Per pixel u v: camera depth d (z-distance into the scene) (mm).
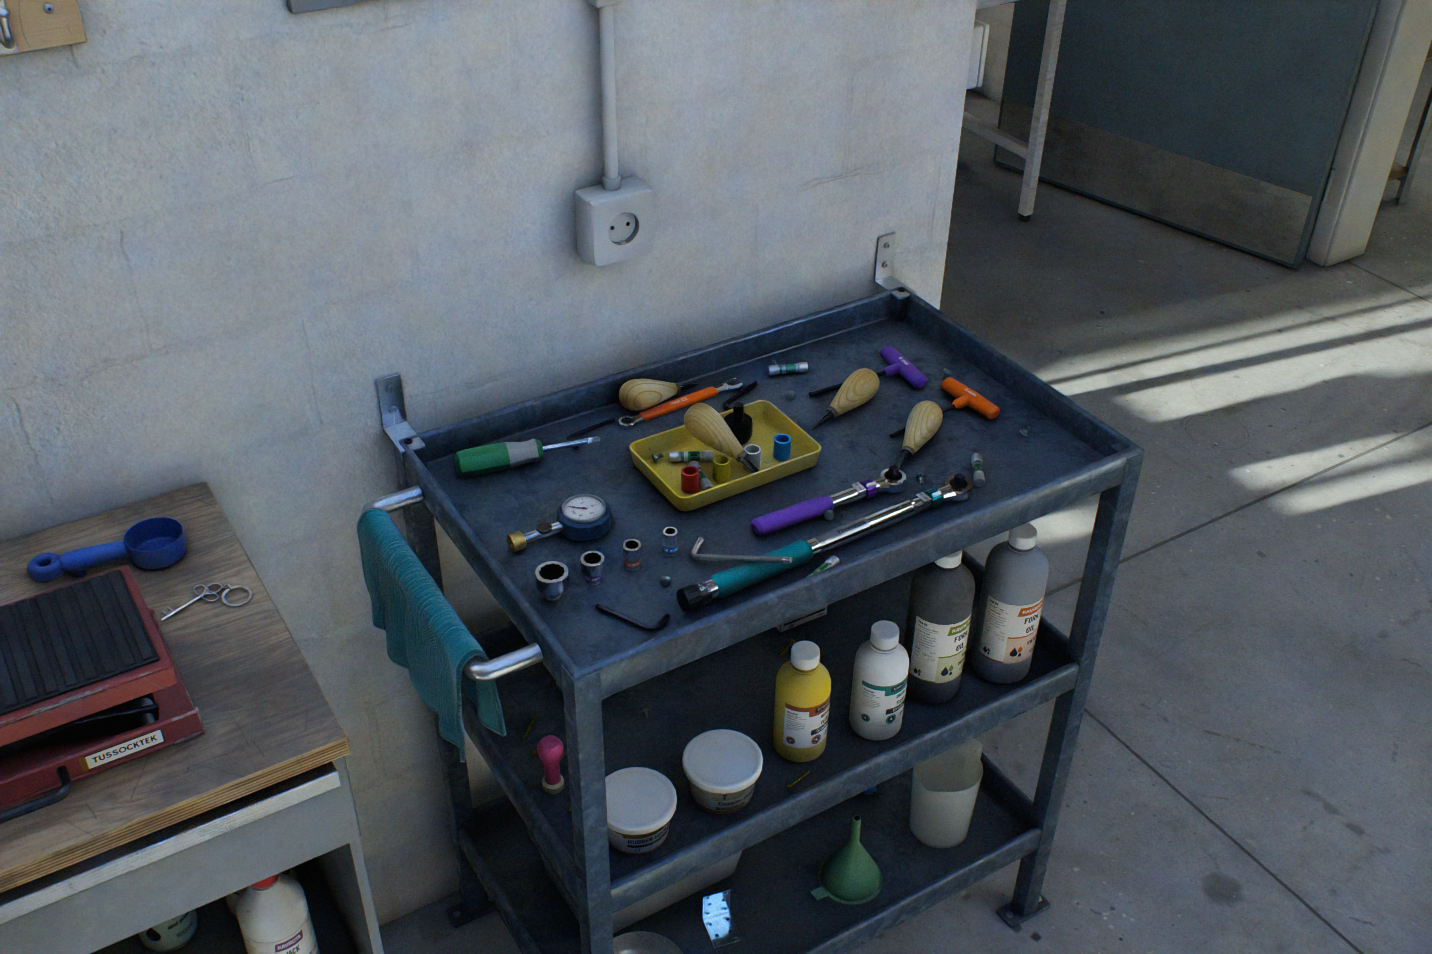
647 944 1929
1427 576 2876
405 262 1602
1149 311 3733
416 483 1653
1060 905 2222
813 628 1986
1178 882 2260
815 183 1862
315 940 1578
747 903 2012
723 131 1740
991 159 4503
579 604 1507
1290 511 3045
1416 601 2814
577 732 1407
